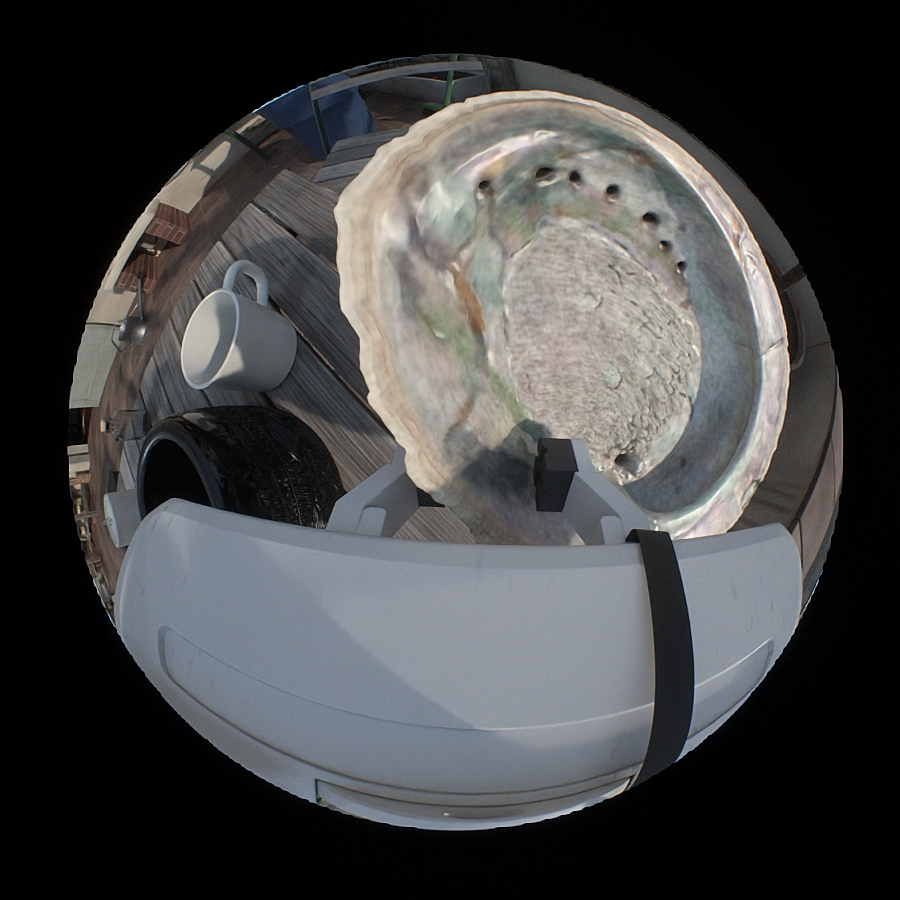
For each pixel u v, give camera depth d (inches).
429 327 3.09
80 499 55.12
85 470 61.53
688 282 3.76
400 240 2.33
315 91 10.99
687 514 4.78
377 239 2.23
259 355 8.28
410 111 37.35
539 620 2.07
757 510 20.28
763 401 3.94
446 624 2.08
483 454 3.94
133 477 12.85
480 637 2.00
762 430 4.21
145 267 43.01
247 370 8.14
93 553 65.18
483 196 2.58
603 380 4.77
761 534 2.32
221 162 39.73
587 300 4.04
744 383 4.38
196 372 8.01
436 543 2.65
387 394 2.81
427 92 32.44
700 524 4.90
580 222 3.31
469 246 2.92
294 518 7.04
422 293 2.80
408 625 2.06
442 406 3.37
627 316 4.30
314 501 7.89
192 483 8.92
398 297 2.64
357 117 30.52
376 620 2.08
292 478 7.34
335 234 9.86
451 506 3.42
